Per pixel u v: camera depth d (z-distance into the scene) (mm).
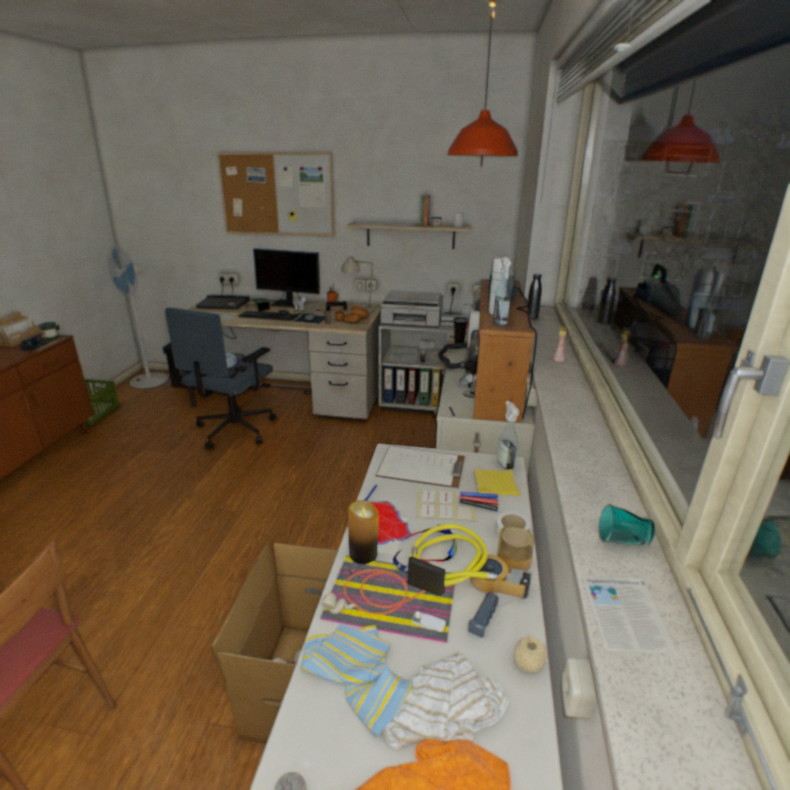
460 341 3250
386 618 1307
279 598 2062
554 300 2871
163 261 4243
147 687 1885
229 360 3543
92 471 3190
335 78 3449
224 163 3805
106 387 3850
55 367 3221
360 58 3372
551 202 2654
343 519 2811
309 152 3671
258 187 3843
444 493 1803
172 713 1797
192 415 3898
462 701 1048
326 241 3951
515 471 1935
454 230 3551
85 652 1674
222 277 4158
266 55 3452
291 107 3574
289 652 2033
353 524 1437
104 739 1699
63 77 3499
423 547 1529
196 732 1737
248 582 1767
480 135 2518
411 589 1397
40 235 3461
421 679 1106
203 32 3233
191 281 4281
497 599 1337
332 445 3523
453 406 2208
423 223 3638
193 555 2537
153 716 1783
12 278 3270
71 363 3356
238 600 1690
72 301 3816
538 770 973
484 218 3689
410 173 3639
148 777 1595
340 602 1311
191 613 2210
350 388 3701
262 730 1677
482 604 1316
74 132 3663
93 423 3738
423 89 3394
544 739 1029
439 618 1309
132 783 1575
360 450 3468
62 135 3555
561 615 1284
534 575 1452
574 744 1036
